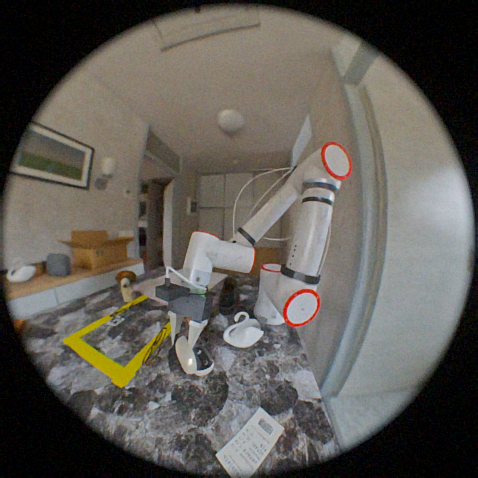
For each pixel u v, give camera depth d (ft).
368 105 1.388
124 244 2.845
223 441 0.379
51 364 0.478
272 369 0.853
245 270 1.131
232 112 3.551
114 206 3.223
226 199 8.522
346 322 1.744
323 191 1.005
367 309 1.681
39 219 1.460
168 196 7.558
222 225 8.786
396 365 1.432
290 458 0.284
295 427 0.429
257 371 0.842
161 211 10.089
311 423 0.434
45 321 0.810
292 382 0.724
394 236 1.435
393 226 1.431
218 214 8.781
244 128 4.456
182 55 1.744
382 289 1.511
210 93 2.892
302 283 0.998
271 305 1.478
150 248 9.914
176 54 1.699
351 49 1.070
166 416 0.467
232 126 4.033
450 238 1.147
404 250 1.402
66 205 1.957
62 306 1.139
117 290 1.915
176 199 6.716
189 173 7.489
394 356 1.450
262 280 1.557
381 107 1.271
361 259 1.636
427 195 1.236
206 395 0.638
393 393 1.366
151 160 4.534
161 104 3.083
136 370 0.720
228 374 0.814
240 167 7.944
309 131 3.485
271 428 0.434
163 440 0.341
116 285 2.089
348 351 1.738
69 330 0.850
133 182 3.794
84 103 1.713
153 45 1.402
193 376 0.771
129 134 3.233
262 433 0.415
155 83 2.337
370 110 1.384
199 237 1.071
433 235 1.248
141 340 1.030
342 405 1.533
